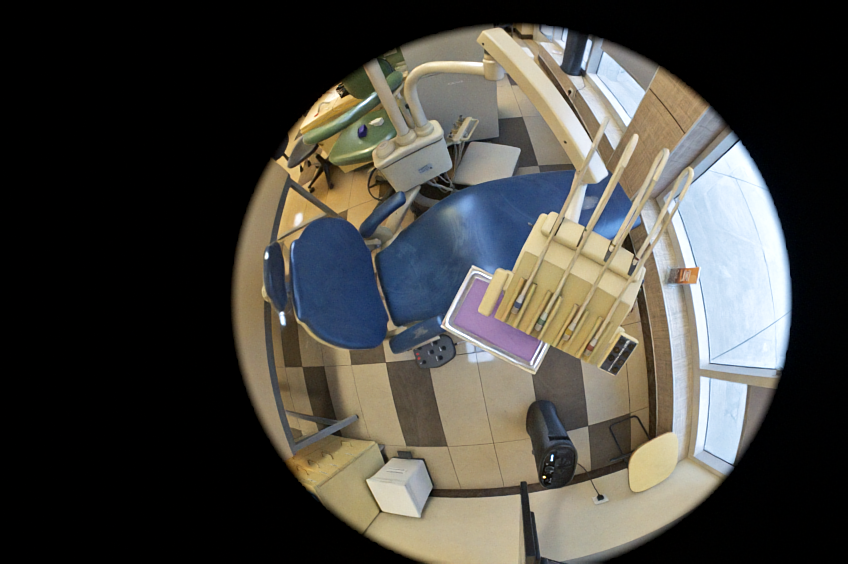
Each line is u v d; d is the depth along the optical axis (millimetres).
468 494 1259
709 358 1069
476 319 711
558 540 715
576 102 1532
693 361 1132
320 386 1408
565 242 563
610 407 1413
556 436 901
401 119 688
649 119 813
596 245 558
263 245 697
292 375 1409
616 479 1154
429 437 1383
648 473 929
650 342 1376
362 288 870
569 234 561
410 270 1046
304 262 606
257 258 657
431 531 822
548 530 814
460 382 1434
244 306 562
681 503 659
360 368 1434
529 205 1004
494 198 982
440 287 996
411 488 1006
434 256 1008
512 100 1722
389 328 1470
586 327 597
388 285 1058
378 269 1066
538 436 991
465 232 966
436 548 672
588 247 558
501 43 311
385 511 910
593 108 1361
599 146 1481
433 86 930
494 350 688
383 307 944
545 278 587
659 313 1253
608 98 1305
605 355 599
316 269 657
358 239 907
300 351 1438
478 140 1612
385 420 1392
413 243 1040
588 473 1323
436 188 1591
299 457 780
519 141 1647
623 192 1124
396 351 906
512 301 602
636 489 916
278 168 697
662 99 642
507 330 707
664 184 1081
